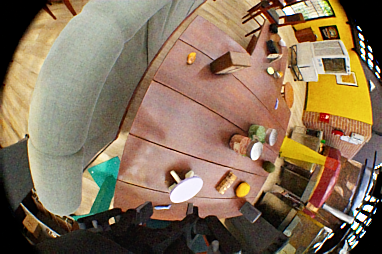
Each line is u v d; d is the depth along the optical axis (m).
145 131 0.258
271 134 0.289
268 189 2.160
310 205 1.609
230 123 0.342
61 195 0.091
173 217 0.347
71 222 0.567
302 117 2.240
